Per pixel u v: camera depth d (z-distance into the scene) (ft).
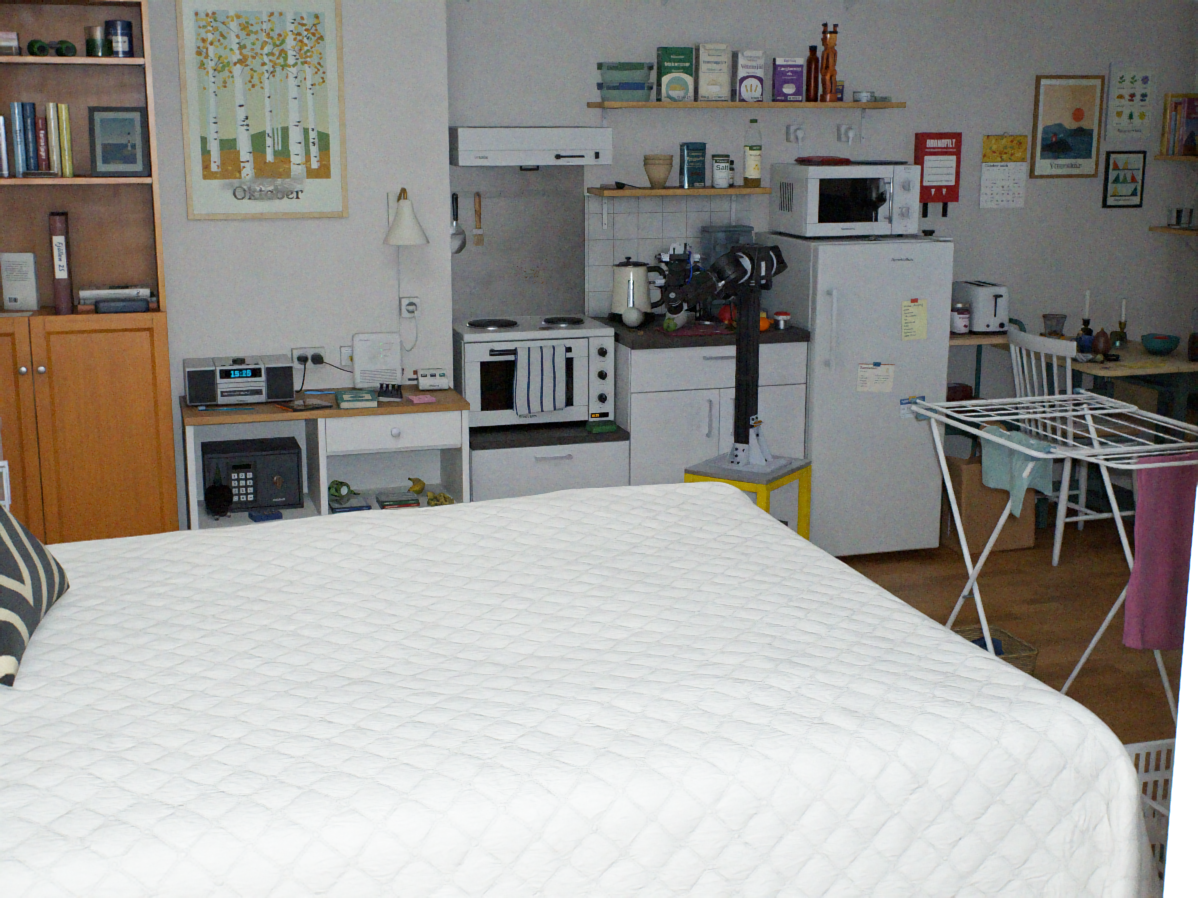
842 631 6.876
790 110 20.074
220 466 16.503
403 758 5.540
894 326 18.791
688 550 8.095
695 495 9.215
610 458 18.258
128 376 15.792
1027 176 21.288
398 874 5.241
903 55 20.385
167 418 15.969
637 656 6.510
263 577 7.648
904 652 6.643
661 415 18.339
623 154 19.532
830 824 5.711
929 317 18.908
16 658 6.229
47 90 15.888
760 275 17.309
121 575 7.748
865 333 18.695
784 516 19.094
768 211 20.267
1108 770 6.039
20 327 15.372
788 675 6.218
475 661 6.583
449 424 16.566
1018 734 5.942
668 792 5.514
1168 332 22.478
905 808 5.797
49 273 16.247
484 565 7.808
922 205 20.907
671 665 6.379
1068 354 18.797
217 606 7.207
